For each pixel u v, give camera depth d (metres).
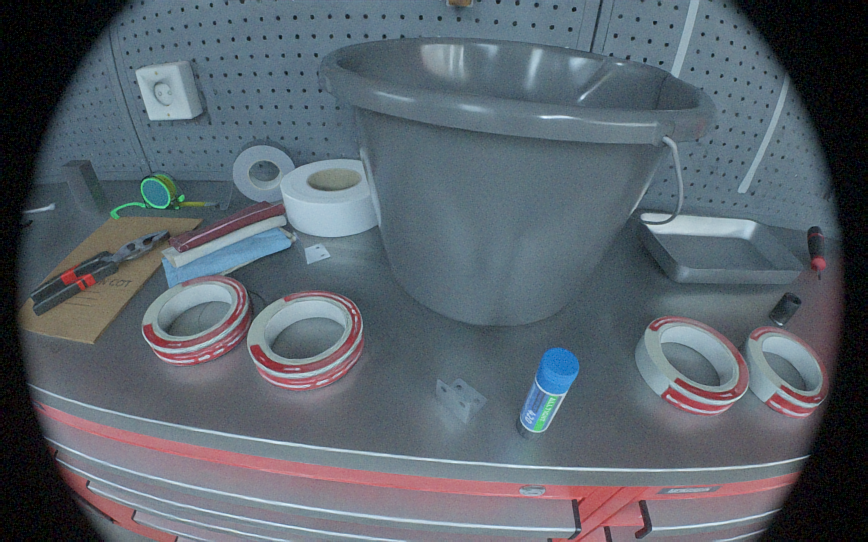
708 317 0.416
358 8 0.452
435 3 0.444
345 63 0.318
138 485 0.399
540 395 0.258
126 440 0.345
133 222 0.524
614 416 0.315
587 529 0.406
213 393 0.317
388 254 0.390
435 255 0.312
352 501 0.329
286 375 0.307
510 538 0.386
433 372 0.346
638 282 0.462
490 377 0.344
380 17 0.459
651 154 0.237
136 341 0.356
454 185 0.250
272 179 0.632
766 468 0.277
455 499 0.335
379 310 0.406
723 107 0.487
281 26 0.470
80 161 0.511
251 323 0.380
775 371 0.352
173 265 0.426
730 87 0.467
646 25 0.433
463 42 0.430
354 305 0.373
